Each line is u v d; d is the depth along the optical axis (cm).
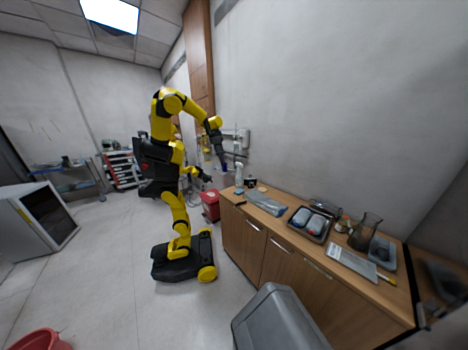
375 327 42.8
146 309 100.5
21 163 197.3
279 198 105.1
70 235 163.7
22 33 155.7
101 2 126.5
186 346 82.4
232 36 112.8
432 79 44.8
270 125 108.6
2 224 112.8
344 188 79.0
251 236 92.9
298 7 70.7
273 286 50.3
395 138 57.0
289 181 109.1
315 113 80.3
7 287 106.1
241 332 47.9
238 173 117.1
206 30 128.6
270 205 95.6
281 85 92.0
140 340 84.0
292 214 80.3
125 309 99.7
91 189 266.6
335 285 51.4
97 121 253.7
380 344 42.6
